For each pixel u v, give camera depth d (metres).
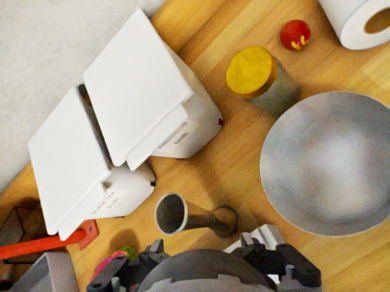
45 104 0.594
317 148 0.409
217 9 0.572
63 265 0.617
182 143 0.475
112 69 0.478
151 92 0.415
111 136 0.441
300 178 0.406
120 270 0.226
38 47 0.513
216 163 0.497
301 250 0.394
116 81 0.465
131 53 0.460
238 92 0.398
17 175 0.686
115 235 0.586
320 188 0.396
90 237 0.615
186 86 0.383
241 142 0.480
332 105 0.374
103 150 0.458
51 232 0.471
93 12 0.509
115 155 0.426
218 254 0.164
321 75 0.433
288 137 0.404
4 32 0.476
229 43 0.540
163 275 0.148
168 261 0.165
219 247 0.459
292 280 0.202
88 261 0.611
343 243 0.369
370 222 0.322
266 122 0.464
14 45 0.496
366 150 0.376
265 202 0.435
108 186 0.468
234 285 0.099
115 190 0.484
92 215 0.504
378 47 0.399
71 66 0.561
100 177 0.434
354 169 0.379
